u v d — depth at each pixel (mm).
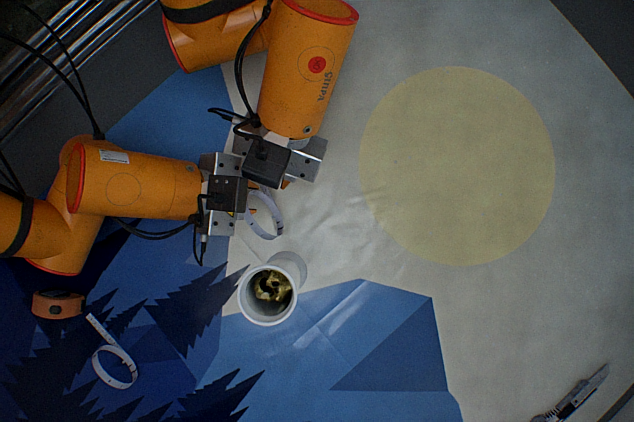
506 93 645
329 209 636
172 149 642
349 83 646
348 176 639
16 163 643
